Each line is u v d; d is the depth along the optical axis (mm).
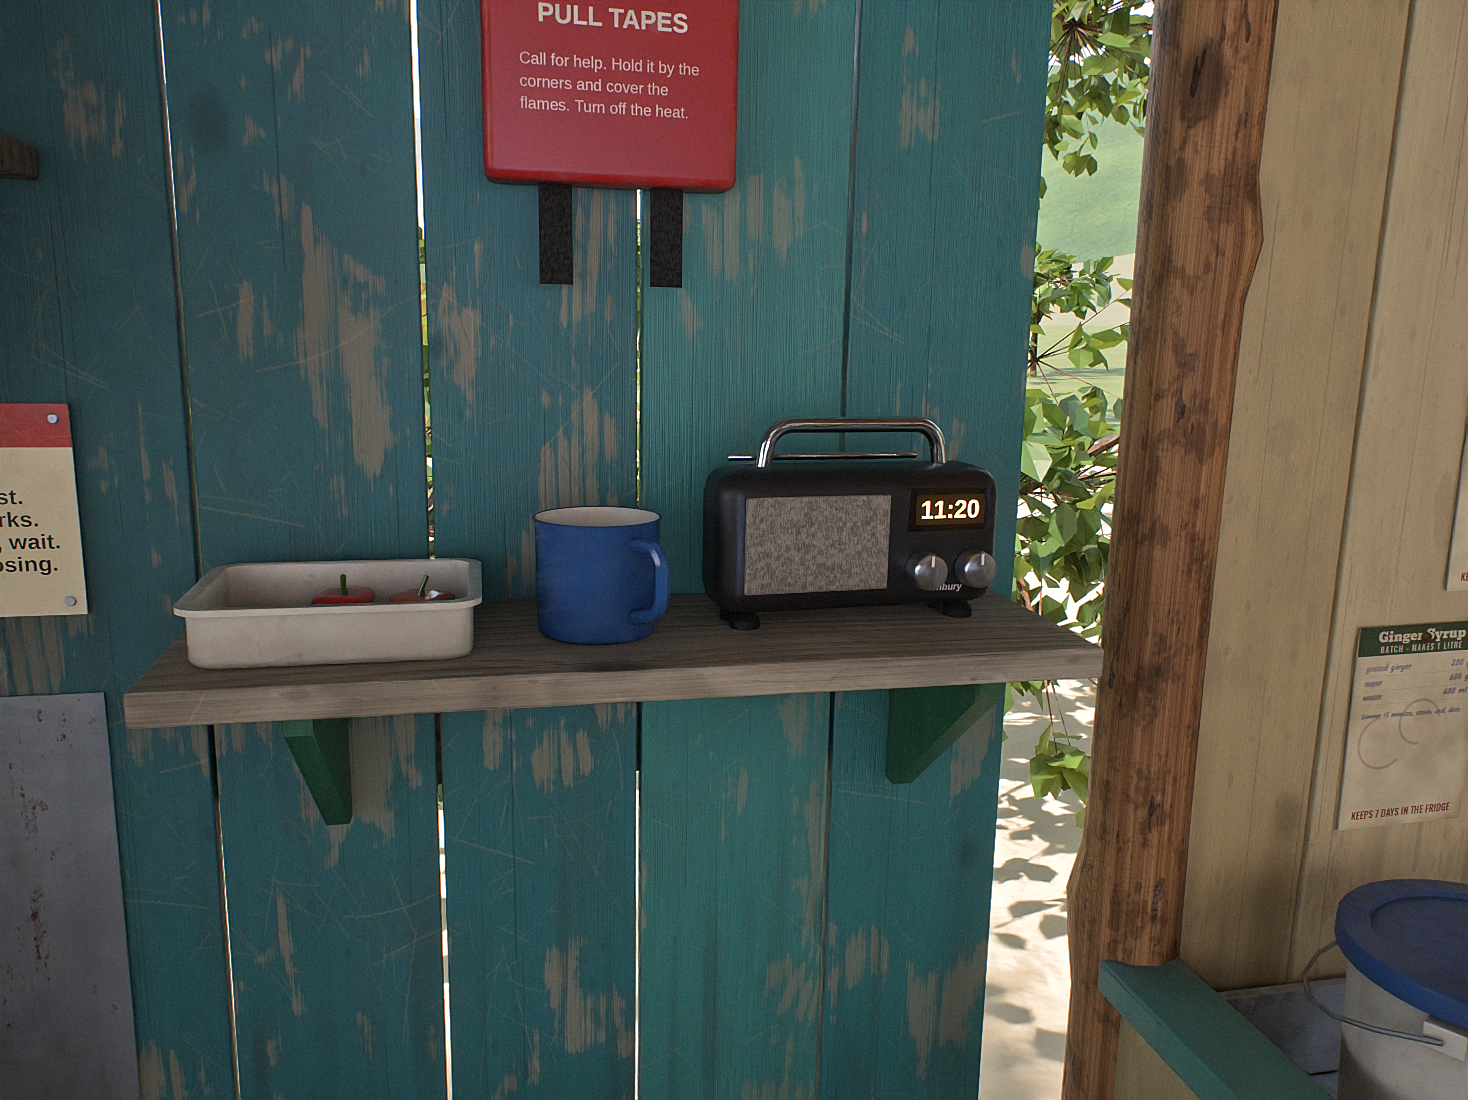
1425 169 939
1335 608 1009
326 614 706
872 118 889
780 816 988
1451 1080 826
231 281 811
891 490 822
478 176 834
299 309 824
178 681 680
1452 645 1034
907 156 901
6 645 826
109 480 819
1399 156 932
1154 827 984
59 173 775
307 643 707
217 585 774
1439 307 967
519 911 952
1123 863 998
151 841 875
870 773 1000
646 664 732
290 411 836
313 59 795
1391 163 937
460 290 847
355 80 803
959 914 1048
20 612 818
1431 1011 818
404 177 822
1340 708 1026
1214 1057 883
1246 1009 1040
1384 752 1041
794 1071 1041
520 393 871
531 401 874
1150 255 916
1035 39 905
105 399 809
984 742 1019
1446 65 925
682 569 925
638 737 969
